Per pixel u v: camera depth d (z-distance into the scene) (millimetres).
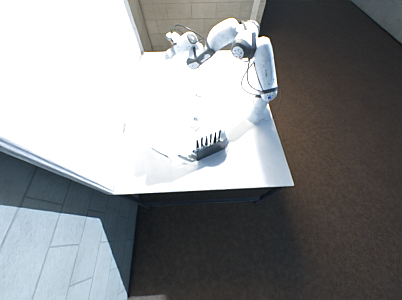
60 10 720
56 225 776
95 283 1020
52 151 651
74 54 791
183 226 1694
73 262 861
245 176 1108
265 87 983
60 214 802
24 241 633
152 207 1781
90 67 907
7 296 568
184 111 1380
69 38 764
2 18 501
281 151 1204
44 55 634
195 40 999
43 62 629
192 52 1058
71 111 757
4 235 571
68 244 837
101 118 989
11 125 513
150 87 1516
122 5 1347
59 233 790
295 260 1563
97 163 932
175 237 1645
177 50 1086
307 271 1522
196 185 1074
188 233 1663
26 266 634
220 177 1102
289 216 1752
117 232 1322
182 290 1446
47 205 738
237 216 1746
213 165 1144
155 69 1643
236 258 1565
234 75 1612
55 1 696
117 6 1258
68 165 727
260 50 835
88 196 1011
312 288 1463
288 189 1894
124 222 1452
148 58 1729
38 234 689
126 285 1410
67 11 759
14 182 613
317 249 1608
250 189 1889
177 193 1857
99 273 1065
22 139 543
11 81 518
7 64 509
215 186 1072
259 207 1793
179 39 1037
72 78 772
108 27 1114
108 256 1177
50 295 723
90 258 991
